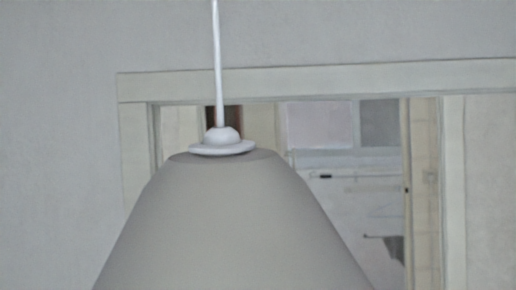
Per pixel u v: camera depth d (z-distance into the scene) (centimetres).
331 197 871.8
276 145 561.6
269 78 294.7
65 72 298.7
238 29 294.7
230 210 119.1
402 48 293.0
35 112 300.5
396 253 869.0
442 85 292.4
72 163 301.7
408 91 294.3
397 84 293.0
